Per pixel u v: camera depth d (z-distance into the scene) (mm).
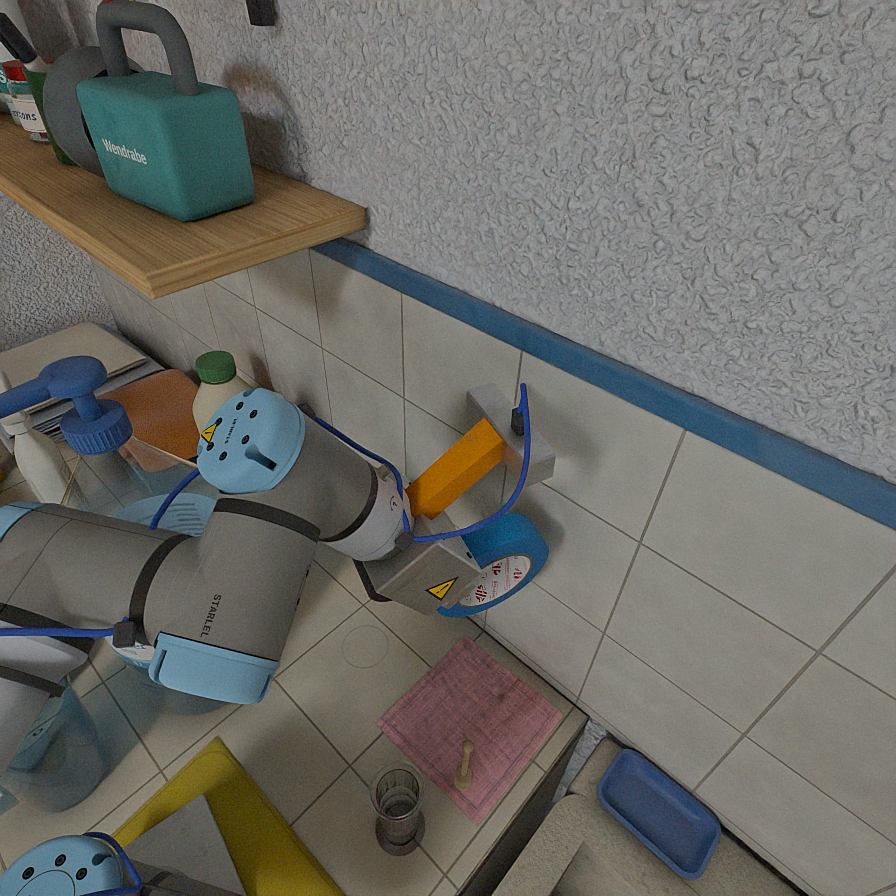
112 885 409
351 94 513
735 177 338
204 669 277
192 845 597
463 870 598
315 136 573
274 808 634
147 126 456
